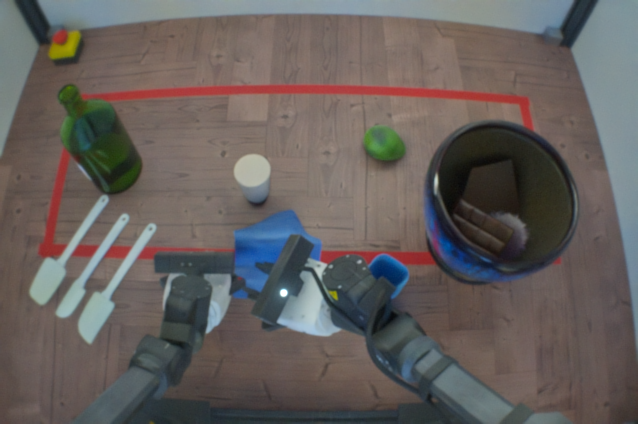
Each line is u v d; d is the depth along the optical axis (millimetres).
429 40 1117
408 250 930
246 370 845
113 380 828
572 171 1003
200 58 1082
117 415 474
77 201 951
